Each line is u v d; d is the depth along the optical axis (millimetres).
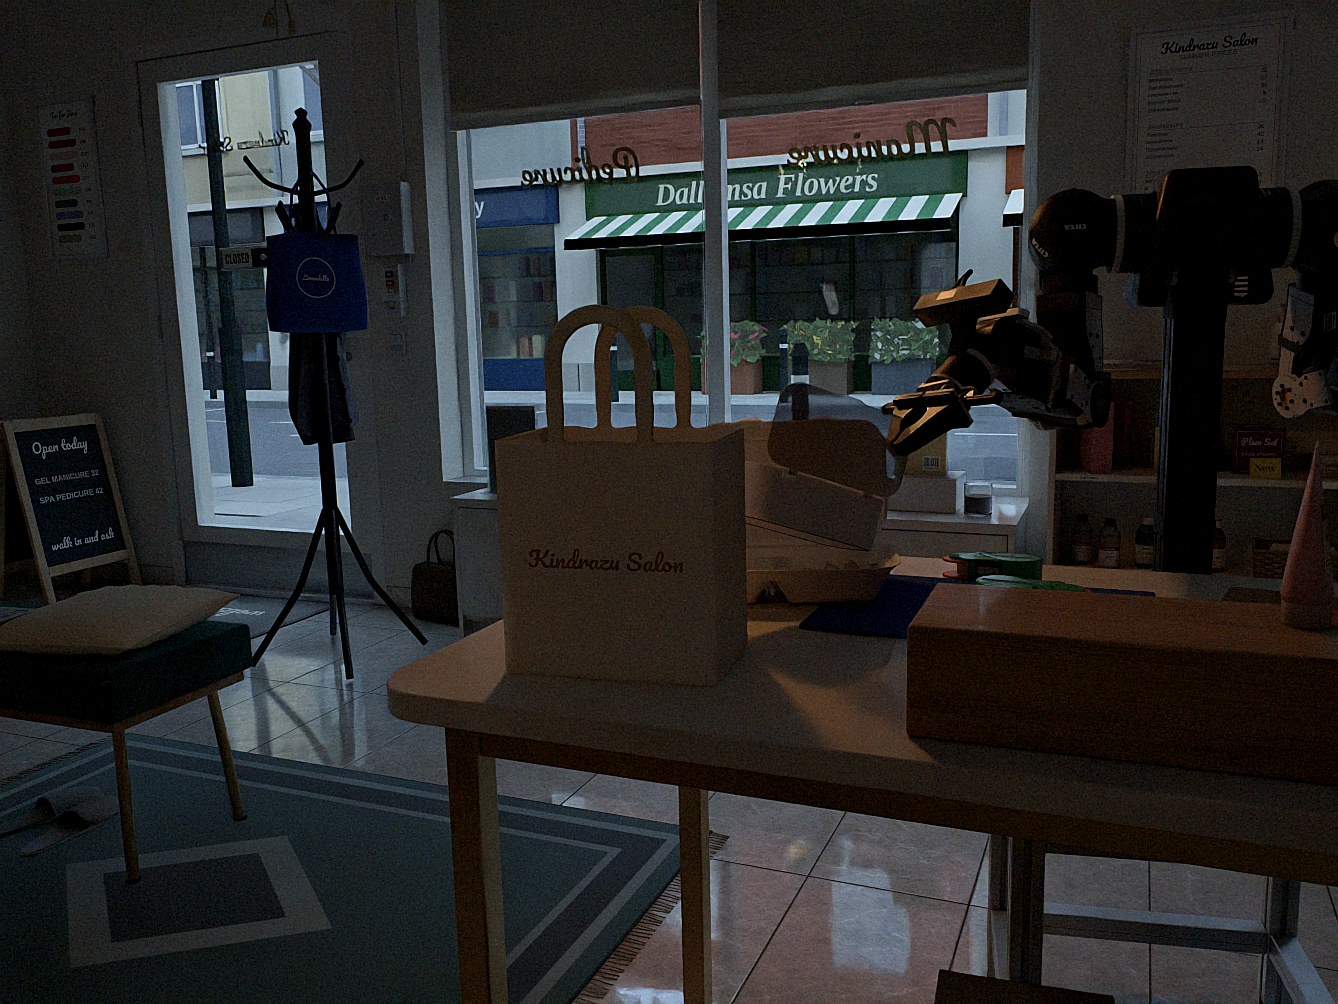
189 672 2244
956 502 3197
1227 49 2928
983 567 1333
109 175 4549
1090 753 809
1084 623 839
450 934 1963
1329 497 2988
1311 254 1327
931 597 927
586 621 1010
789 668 1035
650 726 898
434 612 4040
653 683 1002
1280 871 784
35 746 2924
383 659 3616
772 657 1070
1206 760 779
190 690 2252
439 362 4085
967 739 841
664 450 965
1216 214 1325
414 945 1931
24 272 4821
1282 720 757
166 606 2246
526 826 2377
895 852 2233
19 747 2920
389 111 3979
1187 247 1338
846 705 933
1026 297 3312
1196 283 1369
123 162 4508
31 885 2174
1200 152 2990
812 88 3497
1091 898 2040
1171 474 1411
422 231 4003
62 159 4621
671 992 1786
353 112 4035
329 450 3524
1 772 2755
